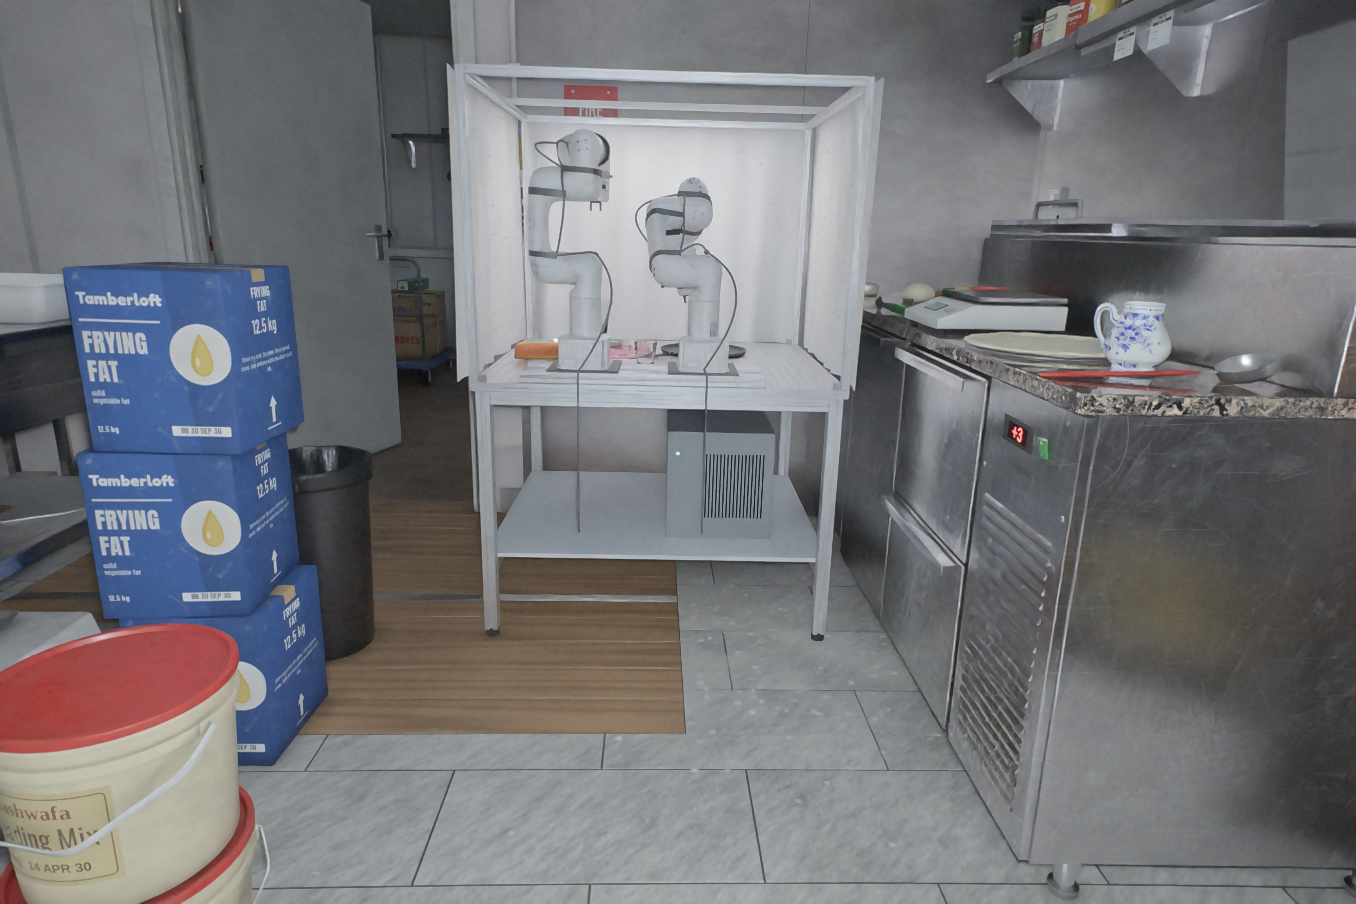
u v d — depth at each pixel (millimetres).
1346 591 1204
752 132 2702
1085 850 1309
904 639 1880
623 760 1708
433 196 6782
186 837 1043
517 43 2732
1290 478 1156
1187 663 1227
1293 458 1148
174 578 1558
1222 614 1208
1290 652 1228
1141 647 1218
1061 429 1191
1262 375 1184
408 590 2468
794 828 1529
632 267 2795
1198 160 2036
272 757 1663
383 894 1359
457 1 2682
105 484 1502
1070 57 2409
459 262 2006
